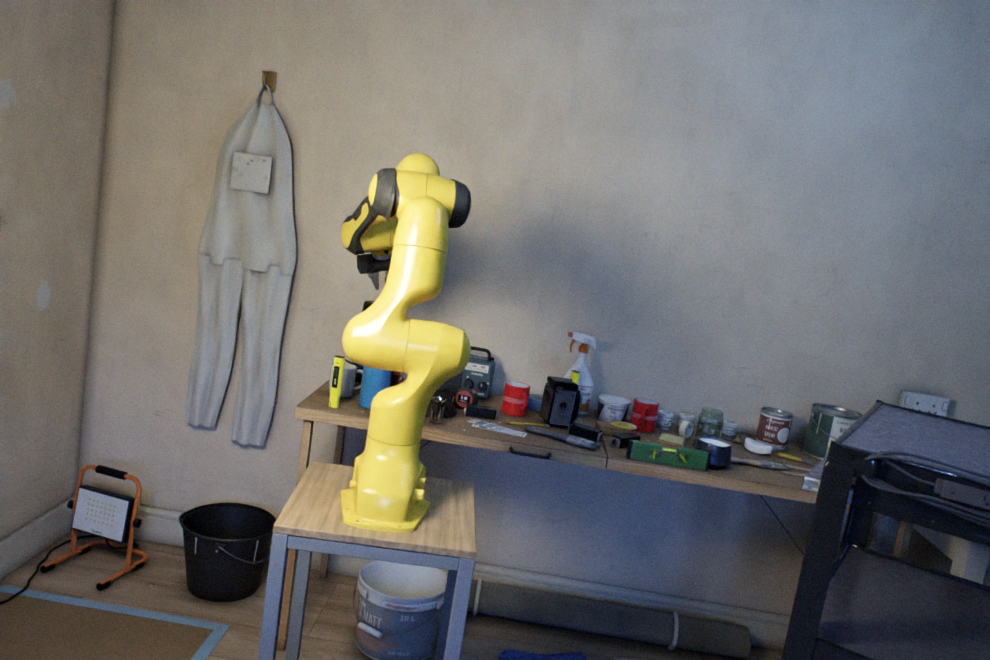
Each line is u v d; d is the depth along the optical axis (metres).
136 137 2.835
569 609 2.789
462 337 1.629
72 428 2.934
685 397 2.840
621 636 2.792
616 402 2.669
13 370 2.532
